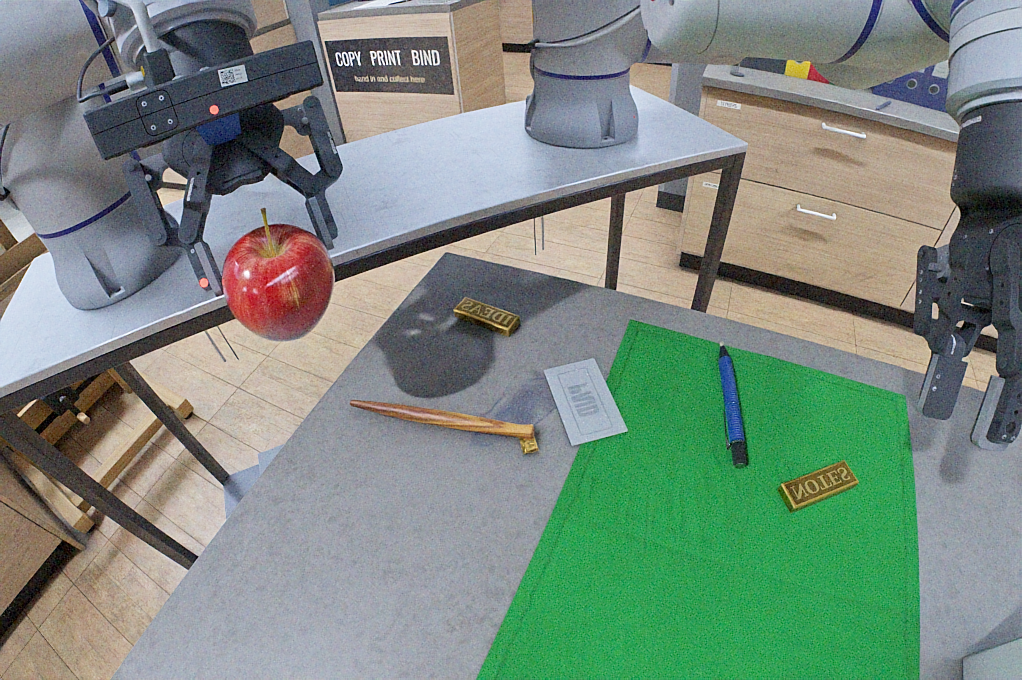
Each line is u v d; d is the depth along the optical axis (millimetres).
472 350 458
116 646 999
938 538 299
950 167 1196
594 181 685
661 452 372
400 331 480
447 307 501
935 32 233
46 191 440
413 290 523
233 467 1397
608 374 431
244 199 714
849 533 311
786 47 274
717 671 259
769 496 339
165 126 206
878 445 359
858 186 1379
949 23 202
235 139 278
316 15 2253
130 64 248
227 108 219
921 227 1360
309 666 271
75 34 273
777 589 290
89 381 1631
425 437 394
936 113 1220
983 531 296
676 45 281
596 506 345
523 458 377
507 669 270
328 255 303
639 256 2029
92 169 469
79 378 507
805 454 360
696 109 1893
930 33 236
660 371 429
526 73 3955
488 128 830
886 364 419
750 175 1526
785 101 1310
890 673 242
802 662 256
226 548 327
